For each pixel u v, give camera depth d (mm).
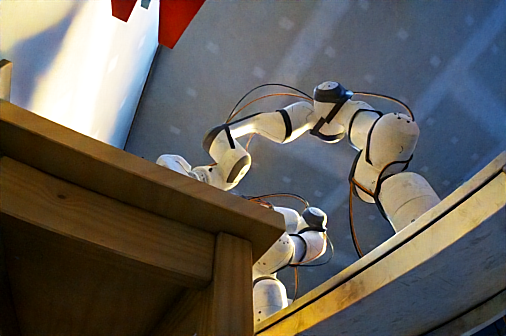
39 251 507
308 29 1969
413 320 502
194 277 392
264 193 2935
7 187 335
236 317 362
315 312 415
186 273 388
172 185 410
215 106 2330
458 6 1828
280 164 2704
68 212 360
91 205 386
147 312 651
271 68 2142
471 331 478
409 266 323
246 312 374
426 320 507
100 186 404
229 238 458
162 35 703
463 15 1865
